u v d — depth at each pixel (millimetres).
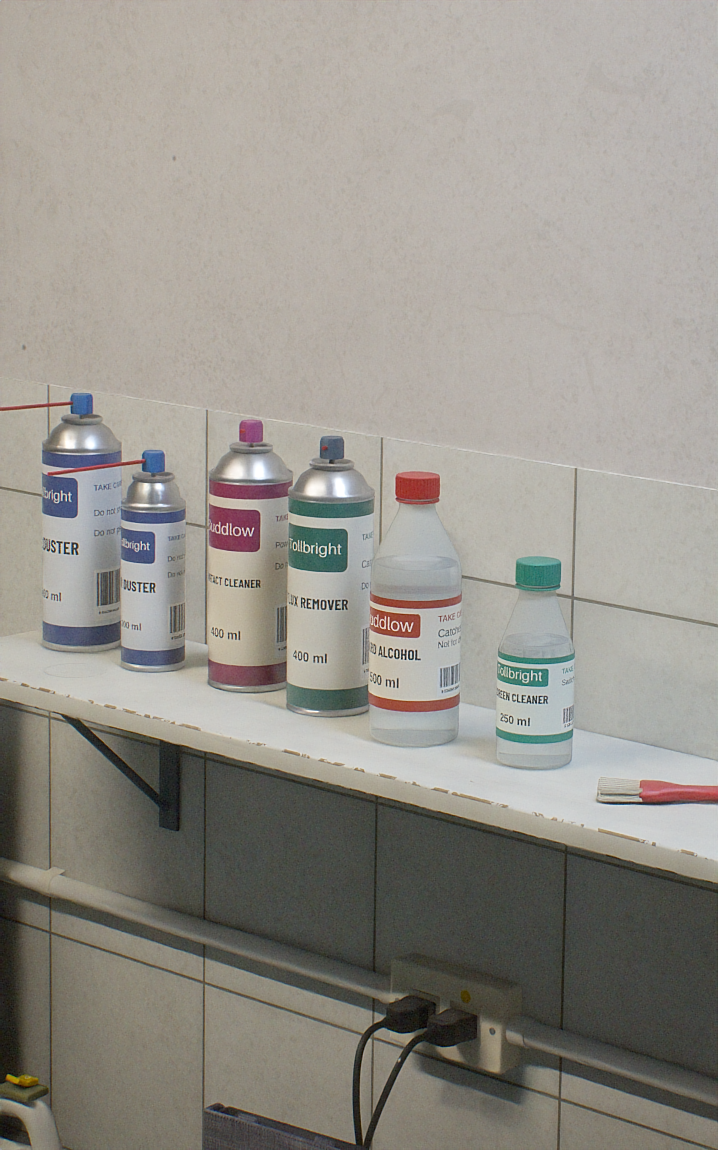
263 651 2463
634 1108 2385
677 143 2255
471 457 2417
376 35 2435
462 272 2405
